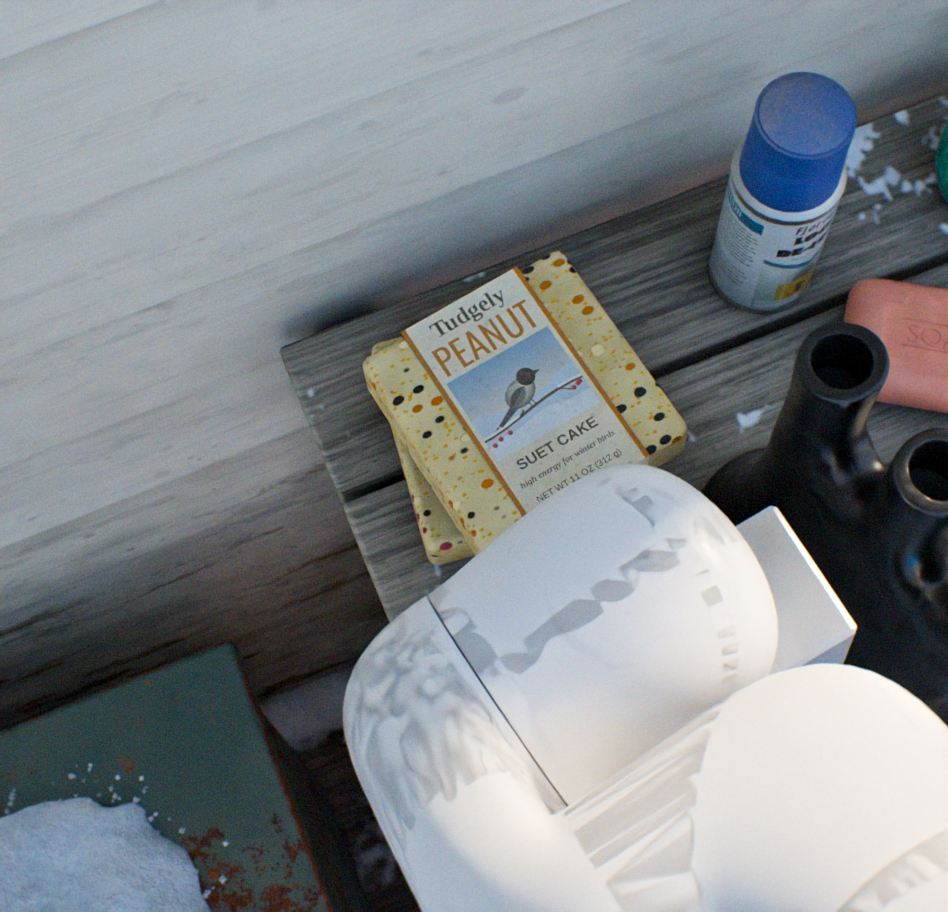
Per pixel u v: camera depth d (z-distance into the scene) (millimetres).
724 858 330
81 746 944
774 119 683
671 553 405
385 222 793
